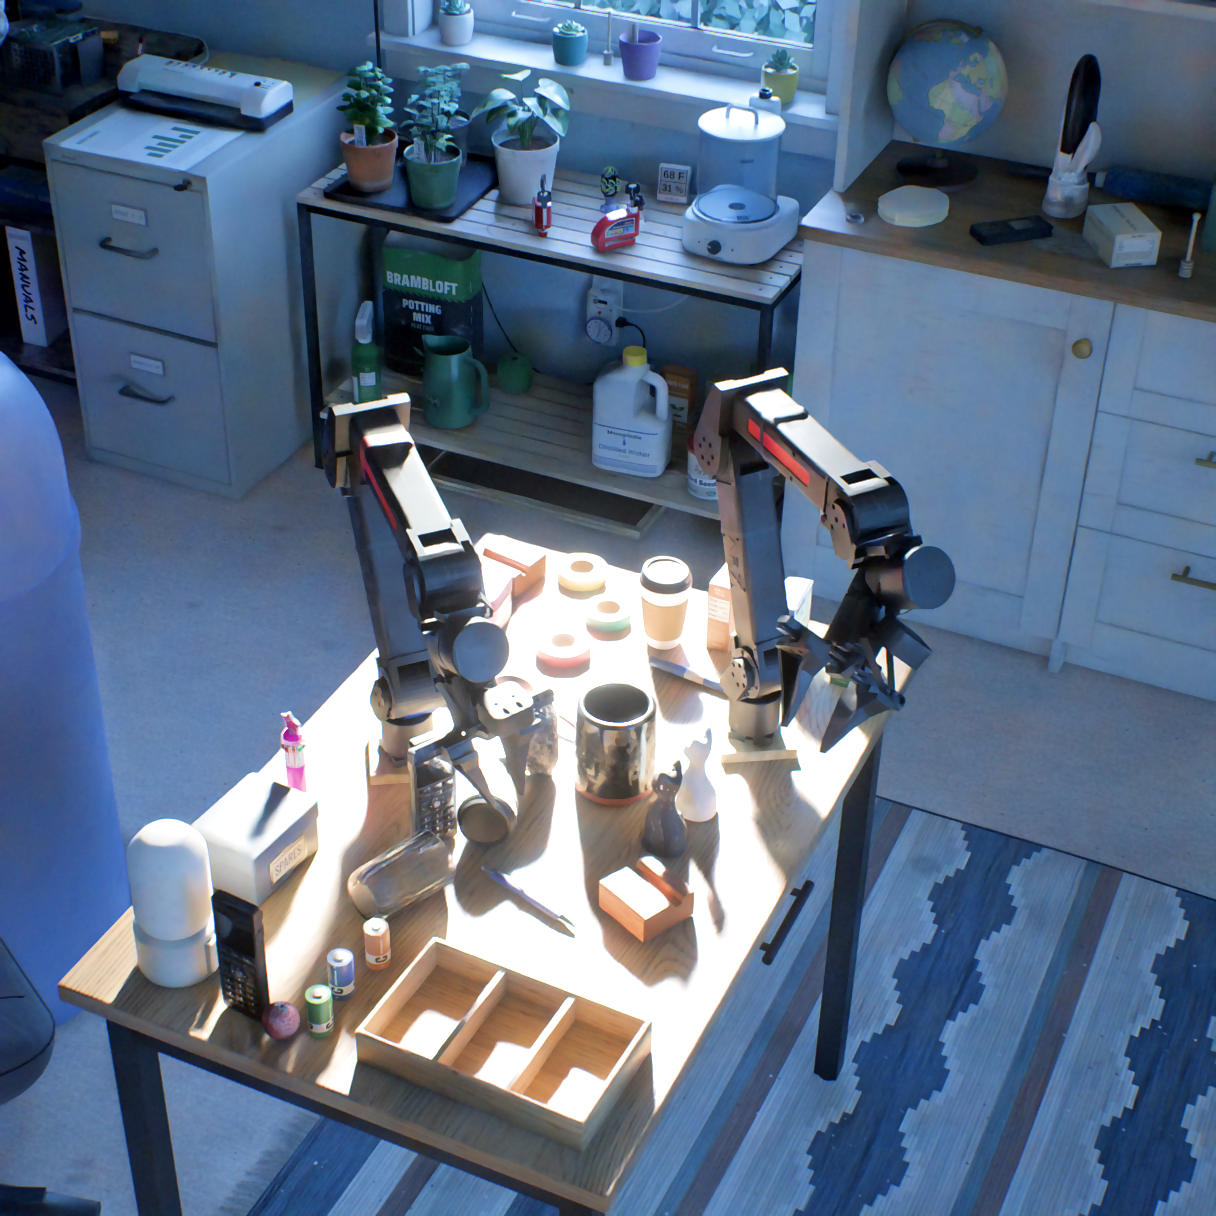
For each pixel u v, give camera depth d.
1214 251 3.458
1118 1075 3.001
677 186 4.018
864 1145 2.887
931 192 3.598
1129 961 3.195
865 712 2.063
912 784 3.550
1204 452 3.444
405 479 2.148
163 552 4.112
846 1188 2.825
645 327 4.339
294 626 3.909
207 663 3.807
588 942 2.154
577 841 2.285
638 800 2.336
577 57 4.073
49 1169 2.837
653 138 4.100
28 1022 2.442
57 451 2.723
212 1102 2.940
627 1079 1.986
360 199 3.995
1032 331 3.474
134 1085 2.182
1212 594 3.584
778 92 3.912
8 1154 2.858
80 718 2.875
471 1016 2.015
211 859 2.190
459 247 4.346
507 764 2.173
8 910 2.892
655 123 4.065
